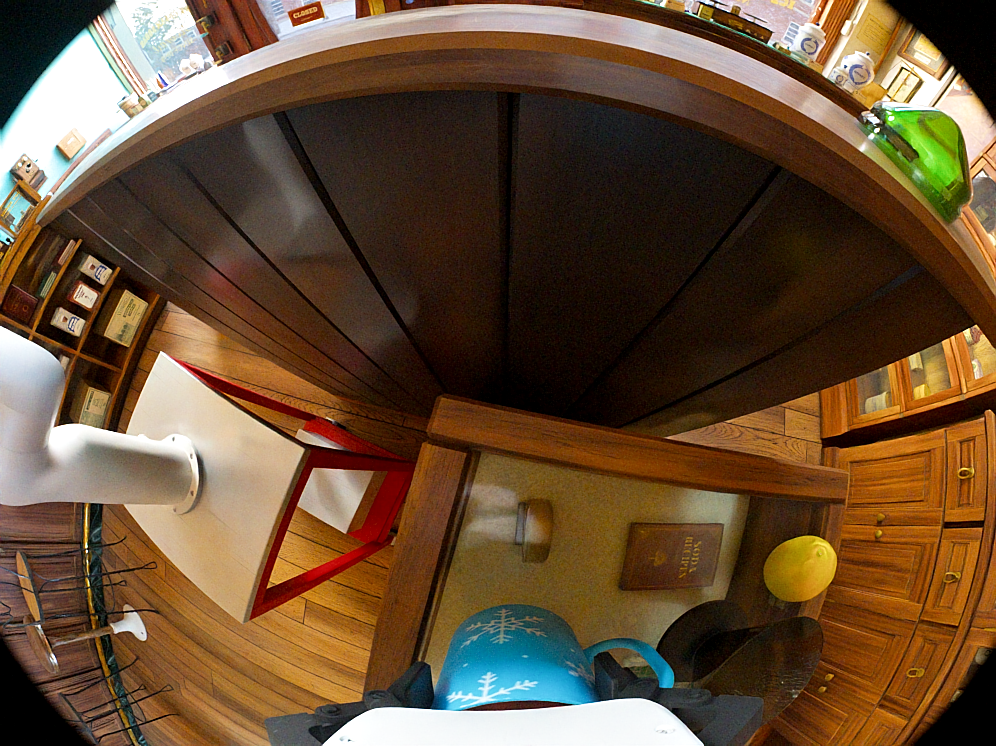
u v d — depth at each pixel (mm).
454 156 110
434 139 102
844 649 458
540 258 169
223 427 346
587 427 248
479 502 402
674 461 238
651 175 98
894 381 704
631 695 74
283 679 777
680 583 347
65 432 146
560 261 167
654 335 219
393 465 672
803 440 1080
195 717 562
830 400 1057
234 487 323
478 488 407
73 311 815
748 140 57
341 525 722
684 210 109
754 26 482
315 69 55
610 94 59
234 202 145
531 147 100
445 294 231
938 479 411
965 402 364
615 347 254
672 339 217
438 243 173
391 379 571
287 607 899
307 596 921
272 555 322
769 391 251
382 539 820
